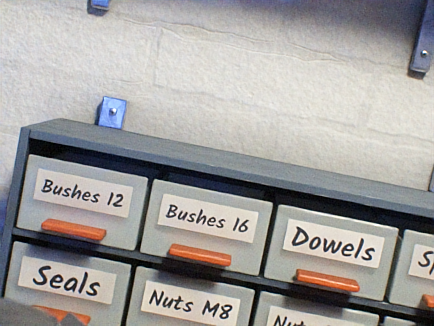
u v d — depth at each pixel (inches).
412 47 34.13
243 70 34.49
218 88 34.60
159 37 34.49
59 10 34.53
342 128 34.56
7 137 35.14
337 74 34.36
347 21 34.13
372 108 34.44
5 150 35.19
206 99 34.66
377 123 34.49
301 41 34.28
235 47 34.41
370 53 34.22
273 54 34.38
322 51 34.29
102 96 34.81
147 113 34.81
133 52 34.59
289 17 34.20
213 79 34.57
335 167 34.73
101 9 34.46
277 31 34.28
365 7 34.05
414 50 33.80
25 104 34.97
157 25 34.44
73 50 34.67
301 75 34.42
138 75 34.67
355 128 34.54
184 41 34.46
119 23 34.49
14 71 34.85
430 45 33.52
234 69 34.50
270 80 34.48
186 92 34.66
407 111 34.39
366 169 34.69
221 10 34.28
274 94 34.53
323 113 34.53
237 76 34.52
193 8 34.32
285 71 34.42
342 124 34.55
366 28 34.13
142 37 34.51
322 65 34.34
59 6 34.52
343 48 34.24
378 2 34.01
